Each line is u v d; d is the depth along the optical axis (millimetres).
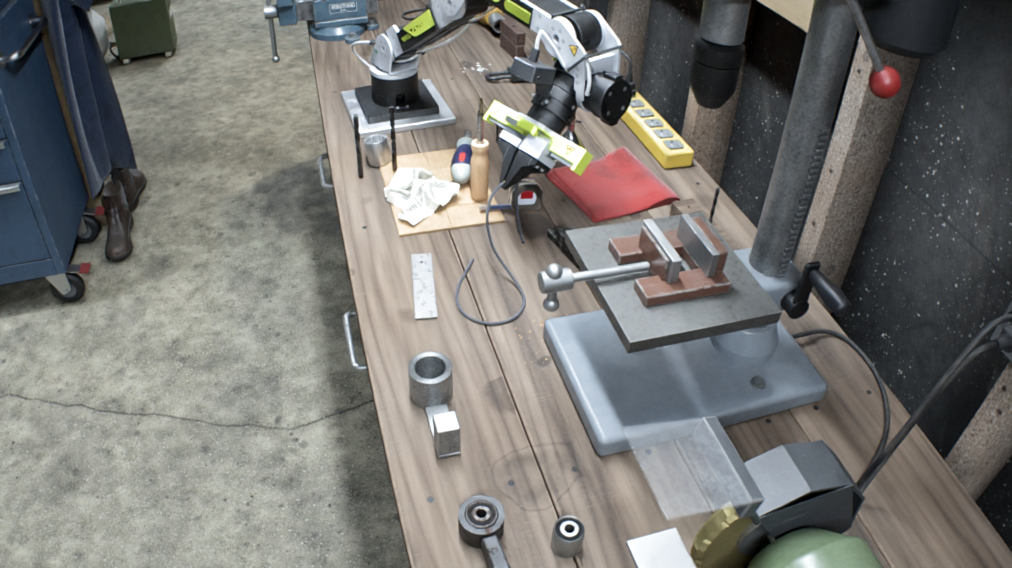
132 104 3505
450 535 742
